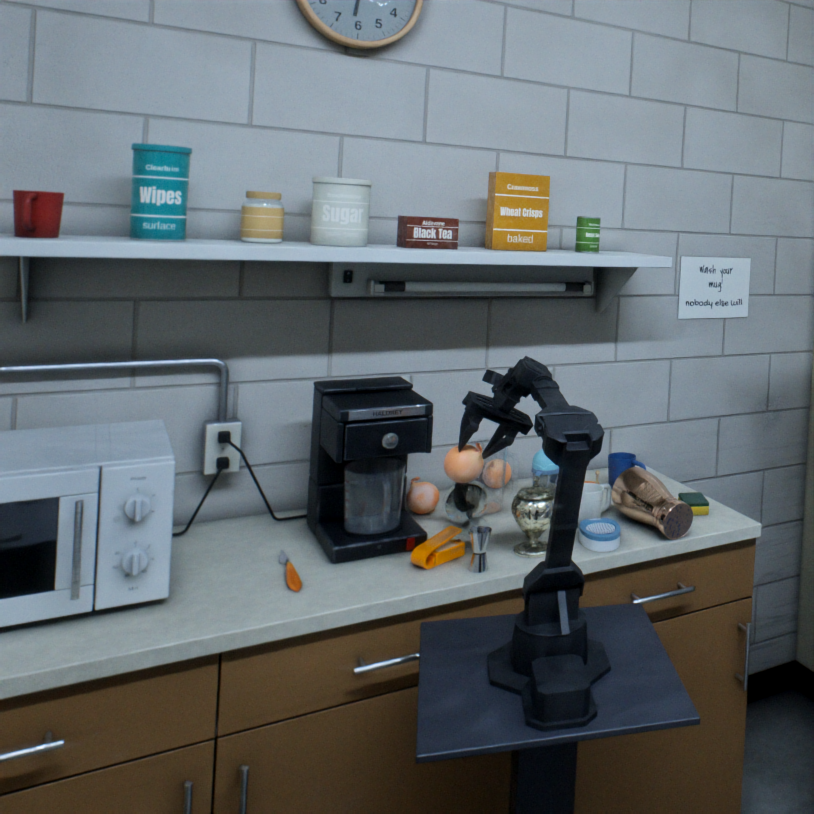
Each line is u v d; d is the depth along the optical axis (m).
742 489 2.973
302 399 2.145
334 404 1.879
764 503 3.033
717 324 2.883
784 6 2.998
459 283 2.278
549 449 1.426
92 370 1.894
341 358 2.195
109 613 1.564
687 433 2.829
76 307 1.873
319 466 1.968
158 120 1.947
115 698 1.442
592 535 1.983
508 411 1.751
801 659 3.121
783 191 3.028
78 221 1.870
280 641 1.587
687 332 2.813
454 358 2.365
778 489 3.068
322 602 1.653
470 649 1.567
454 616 1.778
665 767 2.101
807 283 3.111
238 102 2.038
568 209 2.548
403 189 2.268
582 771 1.967
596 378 2.624
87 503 1.528
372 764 1.692
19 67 1.802
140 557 1.559
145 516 1.580
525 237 2.304
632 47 2.653
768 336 3.014
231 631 1.525
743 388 2.958
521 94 2.449
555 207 2.523
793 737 2.837
